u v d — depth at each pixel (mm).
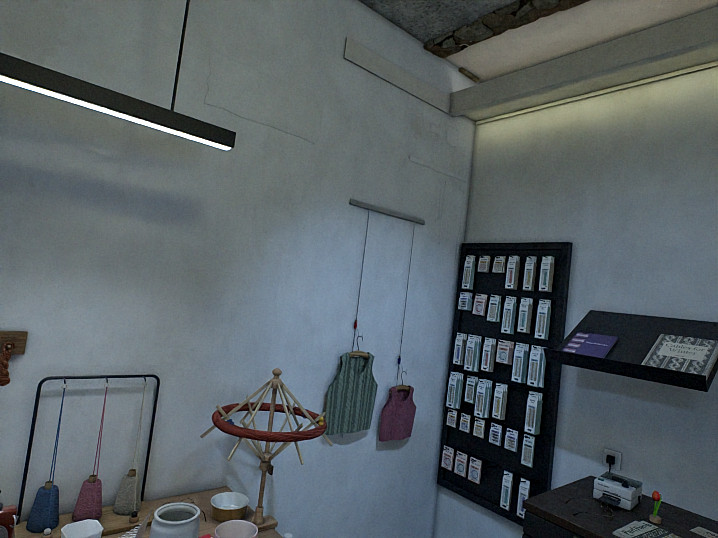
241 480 2188
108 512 1752
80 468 1756
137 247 1865
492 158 3143
